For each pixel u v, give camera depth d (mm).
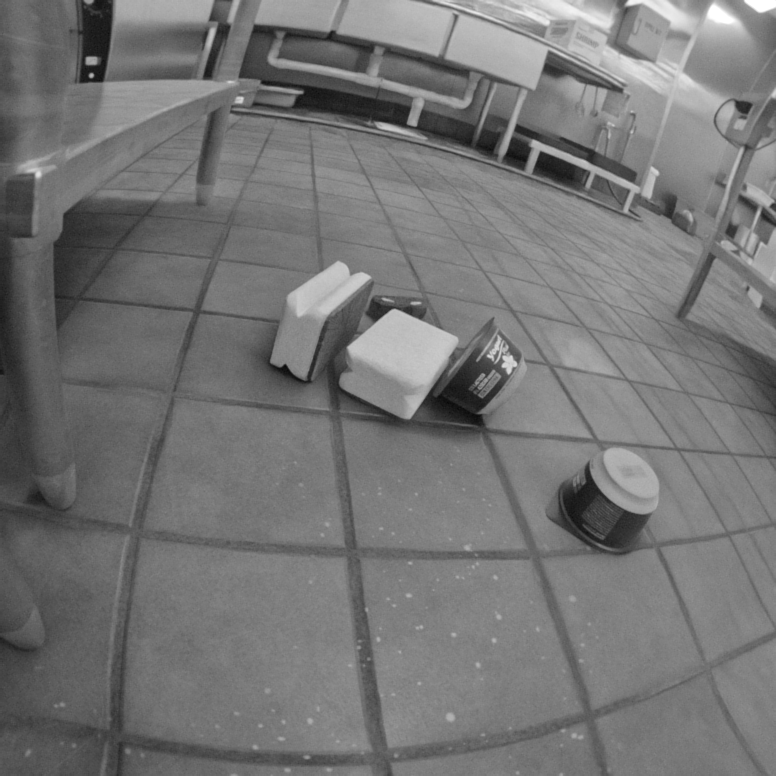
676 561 431
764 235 4855
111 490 340
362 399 505
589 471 437
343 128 2204
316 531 368
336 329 501
